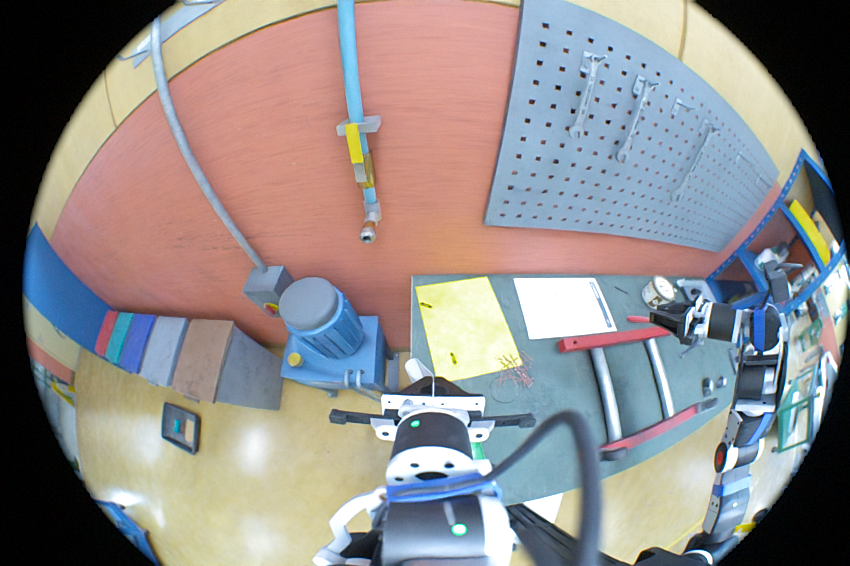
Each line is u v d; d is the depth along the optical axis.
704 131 0.215
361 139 0.309
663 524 0.502
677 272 0.732
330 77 0.238
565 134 0.322
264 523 0.649
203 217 0.433
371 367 0.793
